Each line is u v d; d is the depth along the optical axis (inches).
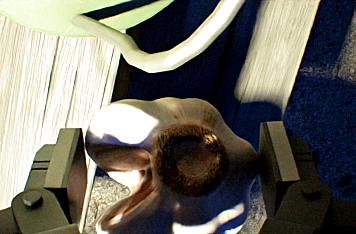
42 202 6.68
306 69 58.91
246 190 8.19
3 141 16.81
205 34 6.36
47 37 16.04
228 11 6.19
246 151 8.14
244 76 34.49
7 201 17.66
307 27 34.74
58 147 7.74
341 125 63.98
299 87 59.52
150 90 32.53
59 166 7.37
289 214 6.39
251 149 8.25
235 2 6.16
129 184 8.96
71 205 7.26
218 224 7.85
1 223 6.69
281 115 36.76
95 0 8.92
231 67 33.89
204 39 6.38
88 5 8.95
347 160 66.65
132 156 8.04
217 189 7.77
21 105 16.57
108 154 8.09
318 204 6.51
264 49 34.23
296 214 6.38
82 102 17.26
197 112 8.16
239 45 33.48
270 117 36.49
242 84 34.67
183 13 31.34
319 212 6.39
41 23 9.02
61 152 7.64
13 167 17.27
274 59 34.79
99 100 17.44
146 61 7.07
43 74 16.44
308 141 63.06
